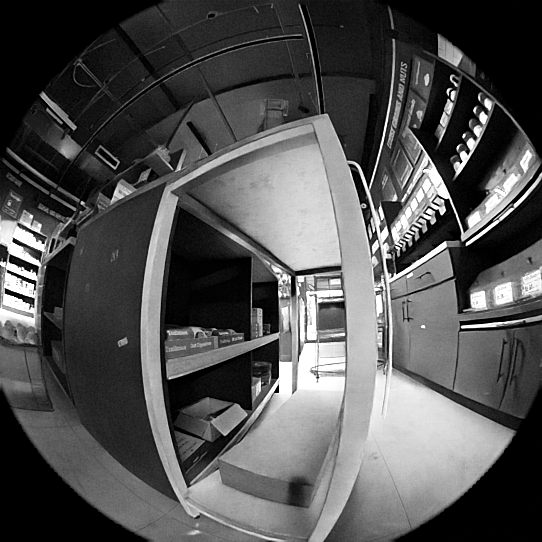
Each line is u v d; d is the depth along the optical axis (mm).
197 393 819
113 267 356
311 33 519
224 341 606
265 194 370
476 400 287
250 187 347
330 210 423
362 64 1170
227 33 799
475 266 609
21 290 1165
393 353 1438
